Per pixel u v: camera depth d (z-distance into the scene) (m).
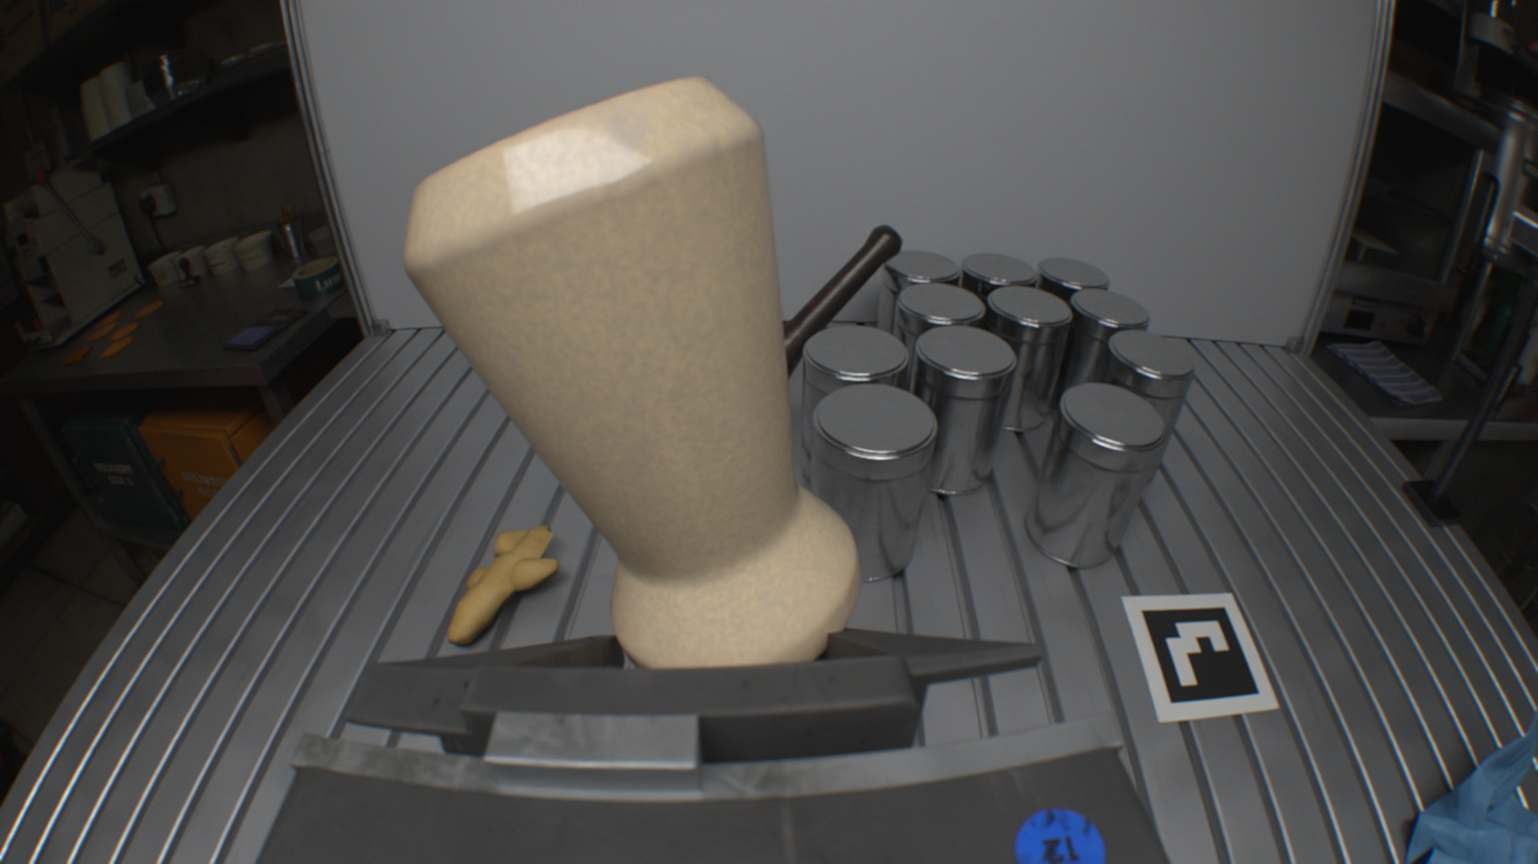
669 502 0.118
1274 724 0.270
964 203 0.610
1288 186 0.524
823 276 0.677
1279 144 0.500
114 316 1.189
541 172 0.083
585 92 0.580
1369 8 0.372
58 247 1.021
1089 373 0.499
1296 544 0.381
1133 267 0.620
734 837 0.054
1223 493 0.439
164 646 0.350
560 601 0.403
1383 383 0.652
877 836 0.053
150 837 0.229
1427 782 0.197
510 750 0.058
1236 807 0.237
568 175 0.083
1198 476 0.459
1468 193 0.529
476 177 0.086
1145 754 0.279
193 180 1.268
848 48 0.533
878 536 0.379
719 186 0.094
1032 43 0.503
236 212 1.325
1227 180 0.539
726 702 0.064
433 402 0.613
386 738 0.314
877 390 0.395
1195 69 0.480
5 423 1.449
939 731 0.313
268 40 1.059
